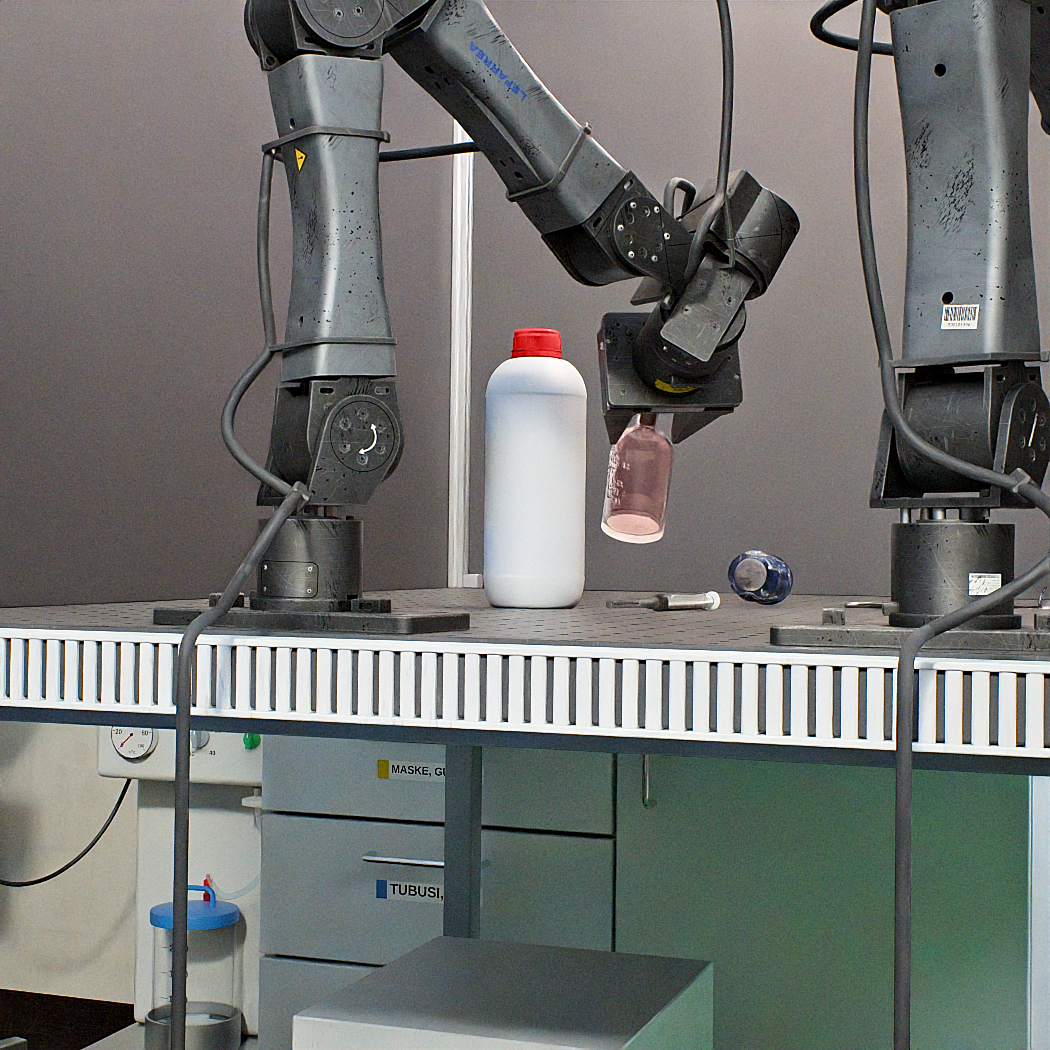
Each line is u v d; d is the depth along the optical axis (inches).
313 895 90.20
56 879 121.60
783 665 34.00
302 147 40.97
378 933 88.88
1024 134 36.06
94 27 55.16
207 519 62.07
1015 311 35.74
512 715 35.71
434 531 82.30
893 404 35.50
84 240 54.69
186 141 60.54
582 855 85.15
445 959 59.91
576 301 82.78
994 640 34.71
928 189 36.50
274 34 41.16
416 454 80.17
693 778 83.29
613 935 84.87
